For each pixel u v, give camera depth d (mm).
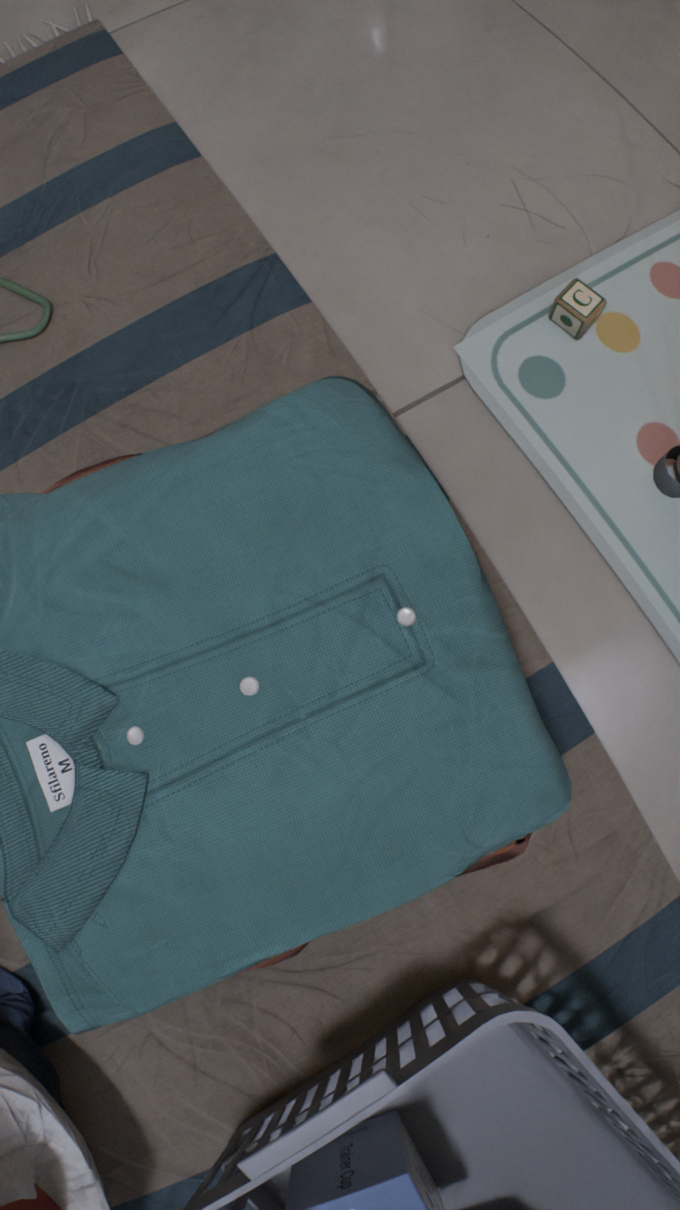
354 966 583
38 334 688
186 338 687
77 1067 559
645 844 608
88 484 498
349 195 728
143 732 470
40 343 686
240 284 699
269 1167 380
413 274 710
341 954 585
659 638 644
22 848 460
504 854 539
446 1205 537
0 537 487
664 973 583
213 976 435
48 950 447
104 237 710
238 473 495
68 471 660
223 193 725
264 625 484
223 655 479
